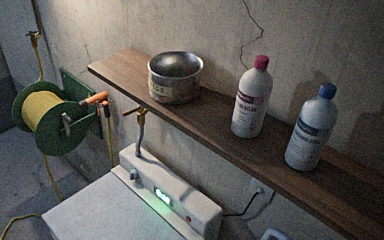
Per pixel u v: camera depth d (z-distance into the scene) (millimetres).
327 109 596
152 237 1163
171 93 876
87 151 2133
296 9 663
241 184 1074
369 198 630
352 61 619
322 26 635
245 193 1079
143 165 1320
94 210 1265
